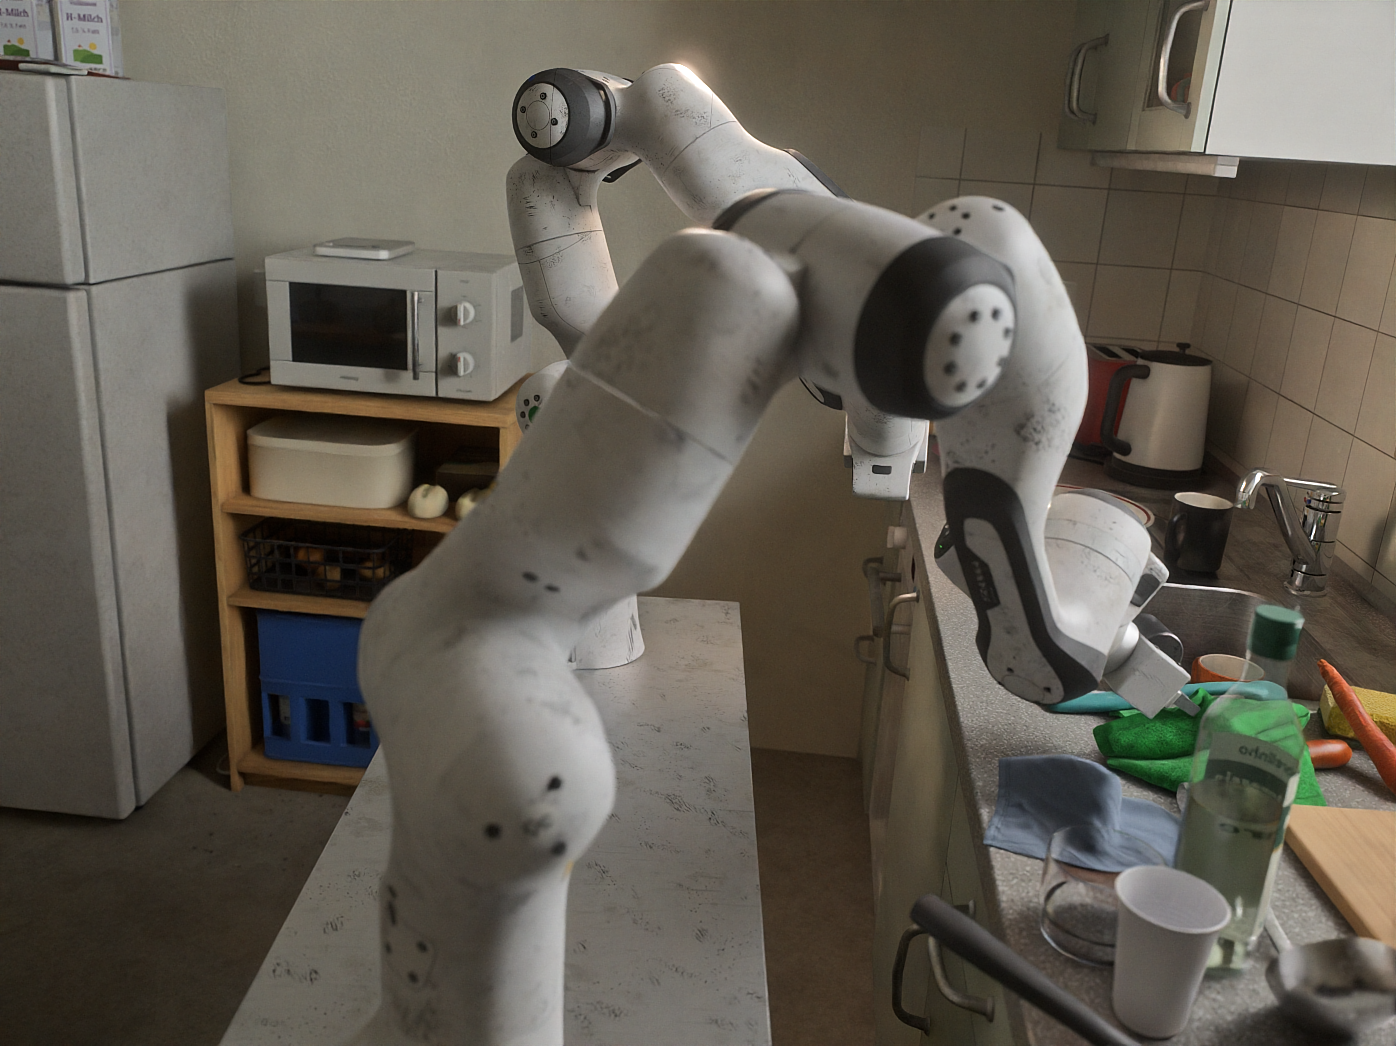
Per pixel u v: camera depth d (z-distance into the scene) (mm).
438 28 2482
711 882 1093
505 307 2337
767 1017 929
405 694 620
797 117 2459
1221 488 2132
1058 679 920
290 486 2409
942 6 2368
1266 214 2127
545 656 636
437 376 2292
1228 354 2258
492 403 2345
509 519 636
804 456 2671
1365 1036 795
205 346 2525
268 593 2473
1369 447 1662
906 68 2409
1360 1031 771
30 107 1966
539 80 1296
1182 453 2086
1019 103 2406
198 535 2566
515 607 682
